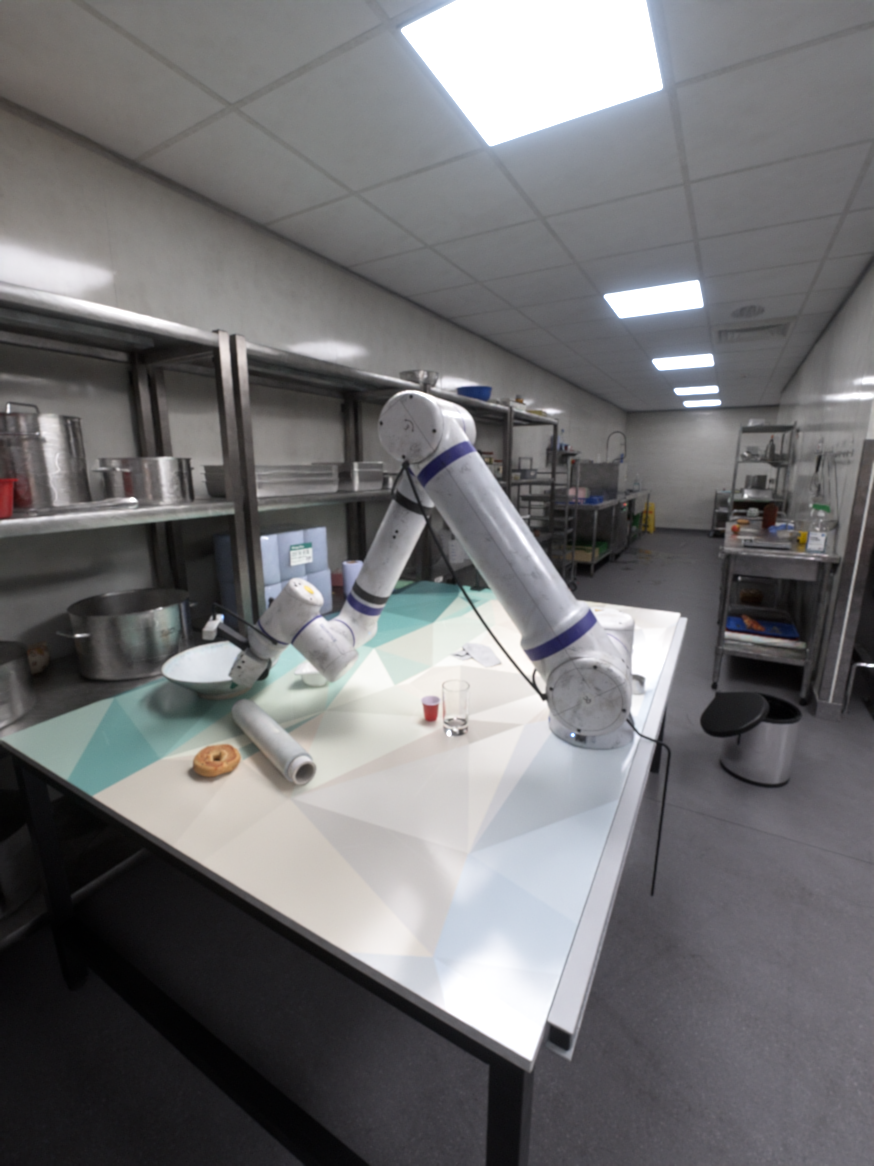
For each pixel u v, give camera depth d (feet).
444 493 3.165
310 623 3.911
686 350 15.920
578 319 12.571
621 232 7.828
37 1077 3.669
